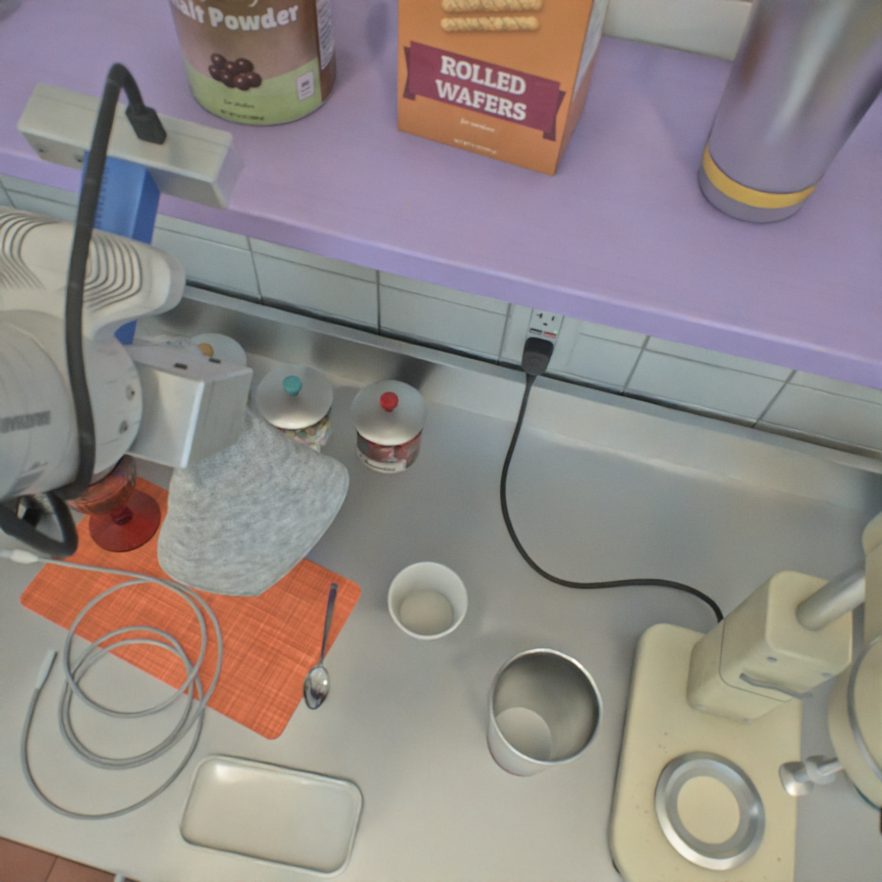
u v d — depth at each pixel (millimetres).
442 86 521
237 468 575
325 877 793
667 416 974
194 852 811
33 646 902
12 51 585
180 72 581
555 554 978
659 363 943
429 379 1036
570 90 492
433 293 948
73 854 806
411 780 850
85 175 301
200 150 360
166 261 340
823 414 942
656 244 520
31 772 841
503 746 743
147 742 858
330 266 959
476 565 967
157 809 828
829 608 647
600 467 1039
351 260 531
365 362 1044
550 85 494
